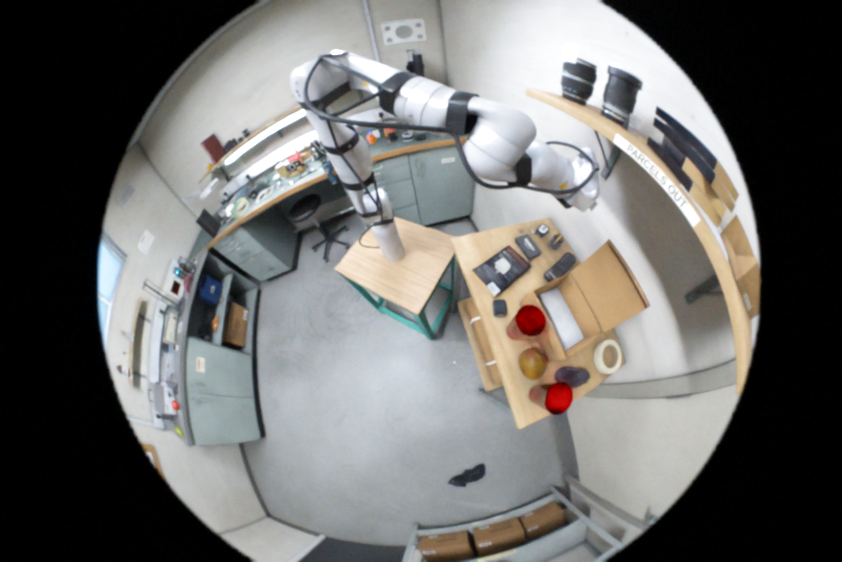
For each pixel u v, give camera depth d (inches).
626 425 13.45
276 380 48.06
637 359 13.93
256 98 22.92
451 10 12.77
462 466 34.70
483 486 30.85
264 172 45.60
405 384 46.51
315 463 35.29
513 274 22.57
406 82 5.85
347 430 41.03
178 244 31.13
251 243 45.38
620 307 12.99
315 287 62.87
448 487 31.80
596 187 7.84
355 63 6.07
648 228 10.80
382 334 53.31
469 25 14.48
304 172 39.88
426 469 35.05
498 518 21.61
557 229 26.18
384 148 38.81
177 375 16.33
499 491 29.25
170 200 23.40
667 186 3.73
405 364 48.97
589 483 16.87
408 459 36.75
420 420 41.80
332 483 32.19
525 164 8.10
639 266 13.14
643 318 13.23
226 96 15.40
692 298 6.24
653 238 10.46
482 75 24.02
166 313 22.50
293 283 64.90
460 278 35.52
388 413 43.14
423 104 6.35
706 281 4.47
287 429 40.24
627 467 9.43
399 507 28.79
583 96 7.20
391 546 19.20
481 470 33.40
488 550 12.50
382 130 46.10
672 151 3.26
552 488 25.24
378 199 18.02
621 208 13.63
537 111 18.69
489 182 44.21
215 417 22.48
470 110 6.02
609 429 16.94
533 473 30.35
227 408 28.50
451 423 40.78
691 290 6.42
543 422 37.31
